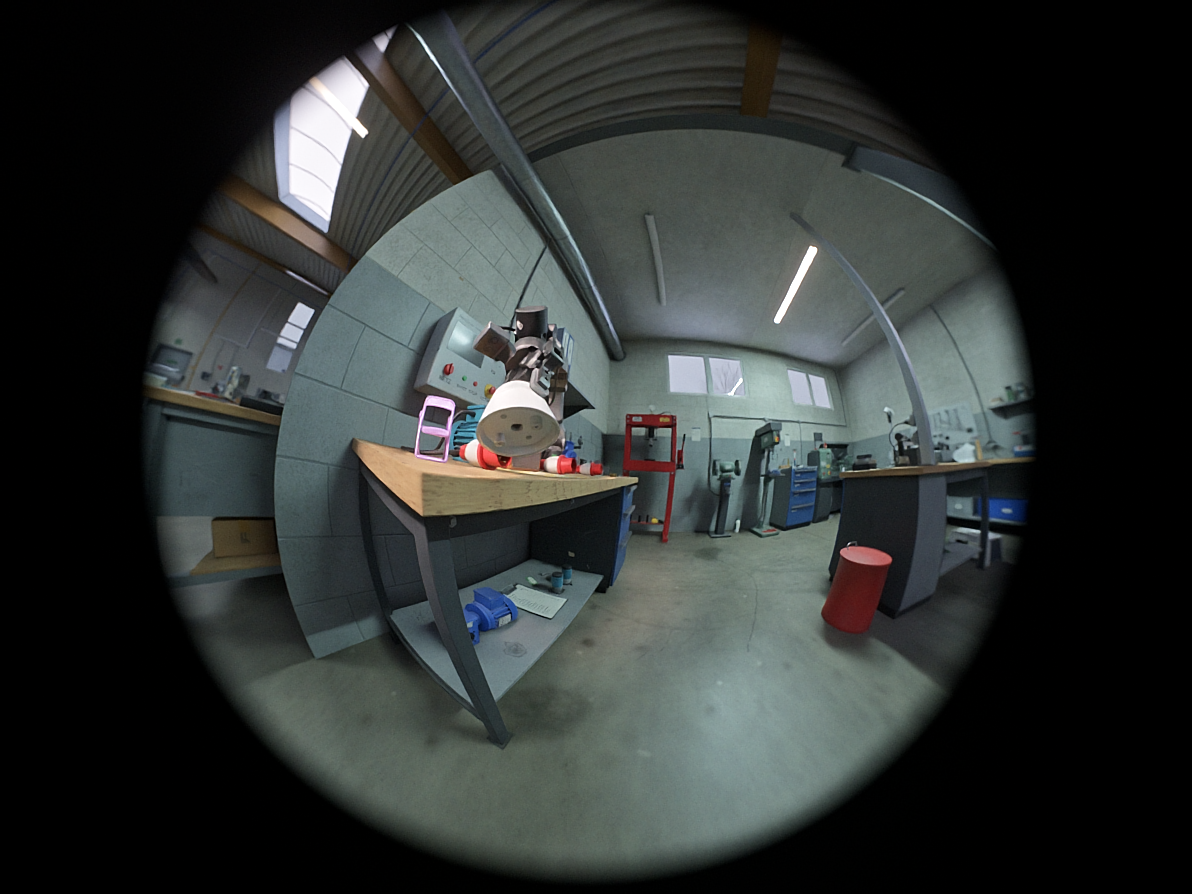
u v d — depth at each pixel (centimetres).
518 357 31.0
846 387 179.4
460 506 17.2
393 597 36.0
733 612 67.7
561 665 45.3
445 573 17.4
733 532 248.1
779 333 222.3
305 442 16.2
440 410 79.9
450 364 66.2
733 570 127.0
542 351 29.3
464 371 76.1
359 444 27.6
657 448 333.9
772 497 248.3
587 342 264.5
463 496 17.8
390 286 36.7
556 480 37.5
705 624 66.0
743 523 260.7
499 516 30.4
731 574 120.6
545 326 34.7
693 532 283.4
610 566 123.8
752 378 295.1
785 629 31.3
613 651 56.8
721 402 311.0
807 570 68.8
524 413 21.6
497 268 95.6
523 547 141.9
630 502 165.8
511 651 39.2
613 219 130.0
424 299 56.6
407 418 62.1
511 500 25.3
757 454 274.2
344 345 26.6
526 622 61.0
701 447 311.3
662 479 322.6
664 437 333.6
